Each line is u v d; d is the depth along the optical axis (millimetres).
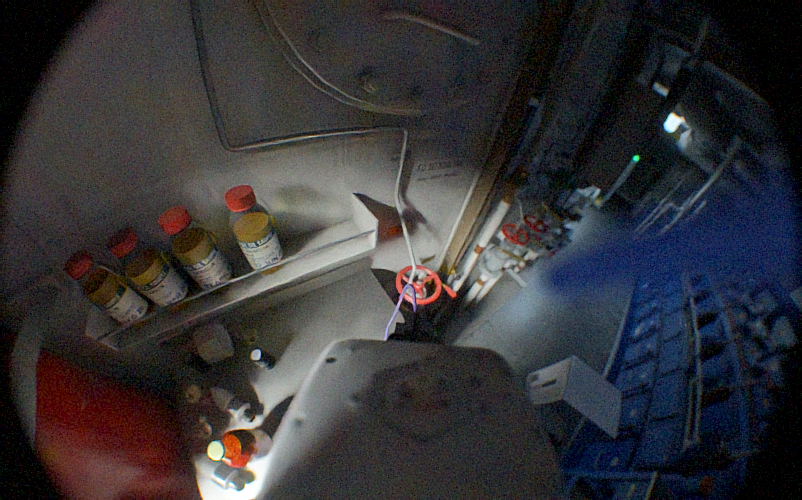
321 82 231
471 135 485
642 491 295
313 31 168
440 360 96
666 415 557
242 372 403
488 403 70
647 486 295
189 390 337
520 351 1473
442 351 104
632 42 460
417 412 66
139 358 330
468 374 87
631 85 669
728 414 310
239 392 374
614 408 812
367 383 78
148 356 348
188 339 399
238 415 319
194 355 345
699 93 548
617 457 662
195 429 293
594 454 815
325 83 235
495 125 496
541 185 1040
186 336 390
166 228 194
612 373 1389
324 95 258
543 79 371
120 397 206
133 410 217
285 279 351
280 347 459
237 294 315
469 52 280
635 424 740
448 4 199
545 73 360
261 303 483
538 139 518
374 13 179
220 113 195
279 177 313
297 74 216
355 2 159
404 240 671
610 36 361
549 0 229
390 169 436
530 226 956
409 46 235
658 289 1614
